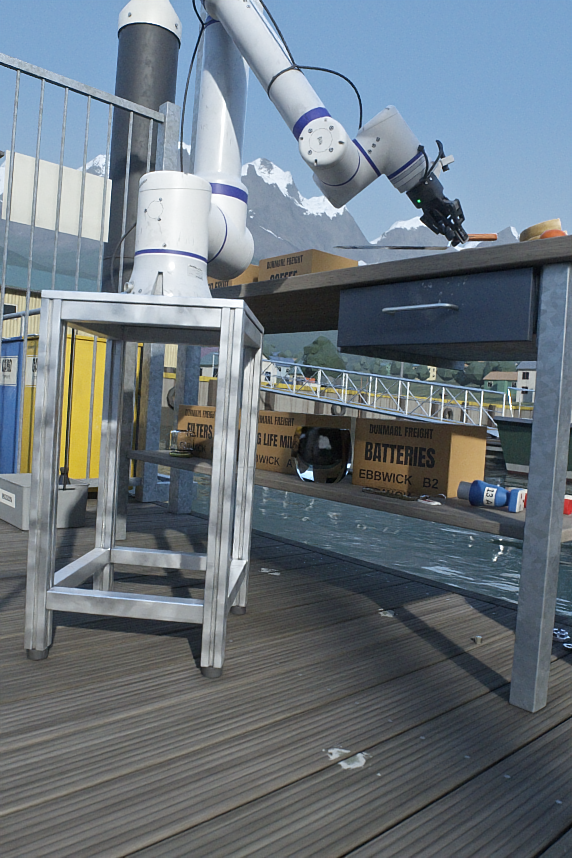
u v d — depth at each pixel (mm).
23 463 3312
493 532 1264
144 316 1222
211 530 1221
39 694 1113
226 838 767
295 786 887
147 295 1219
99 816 792
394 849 766
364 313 1477
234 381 1212
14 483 2445
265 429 1992
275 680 1237
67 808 802
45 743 951
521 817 841
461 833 802
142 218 1371
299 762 951
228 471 1217
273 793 867
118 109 4259
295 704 1140
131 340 1617
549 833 809
